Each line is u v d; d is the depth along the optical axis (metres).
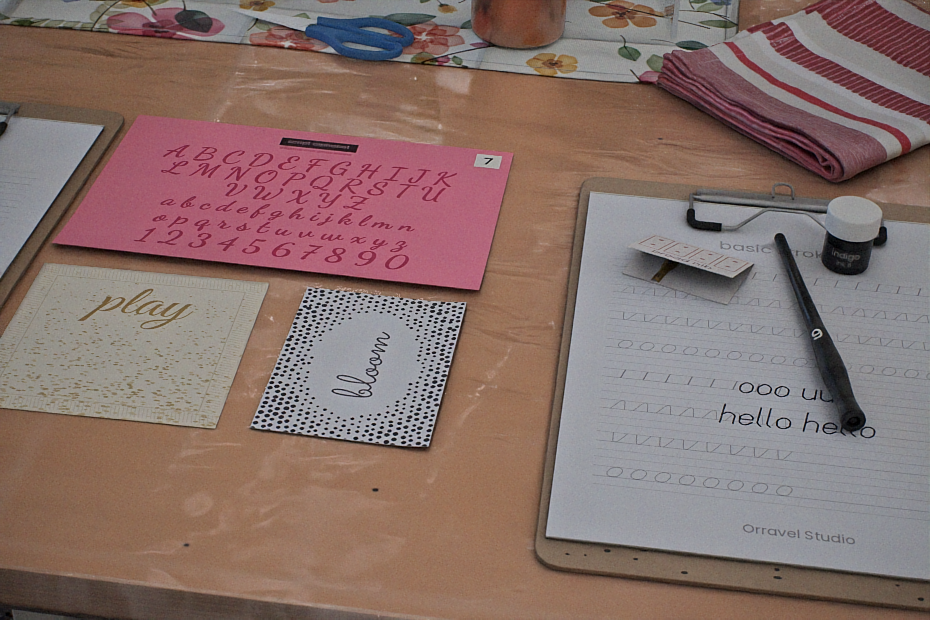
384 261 0.919
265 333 0.864
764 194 0.990
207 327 0.865
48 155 0.996
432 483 0.770
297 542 0.734
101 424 0.798
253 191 0.978
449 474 0.776
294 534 0.739
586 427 0.799
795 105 1.071
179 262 0.916
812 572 0.725
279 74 1.107
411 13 1.190
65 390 0.817
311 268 0.908
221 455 0.782
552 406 0.821
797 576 0.723
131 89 1.082
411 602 0.706
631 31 1.177
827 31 1.159
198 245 0.926
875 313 0.888
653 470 0.774
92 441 0.787
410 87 1.098
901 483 0.773
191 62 1.117
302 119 1.056
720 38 1.171
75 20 1.160
